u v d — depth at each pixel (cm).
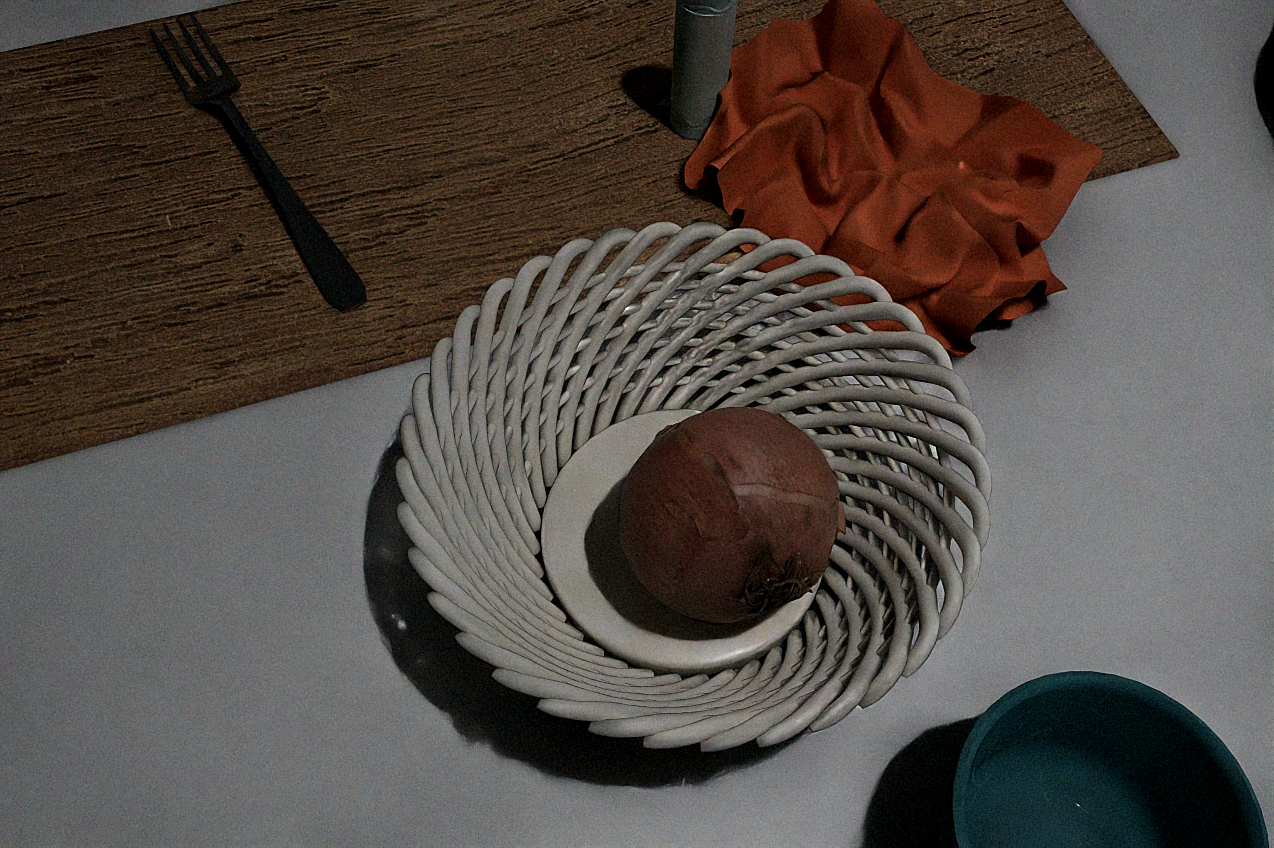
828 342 44.1
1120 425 48.2
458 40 58.4
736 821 40.0
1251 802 34.2
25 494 45.7
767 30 53.8
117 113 55.6
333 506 45.7
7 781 40.2
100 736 41.1
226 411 47.8
